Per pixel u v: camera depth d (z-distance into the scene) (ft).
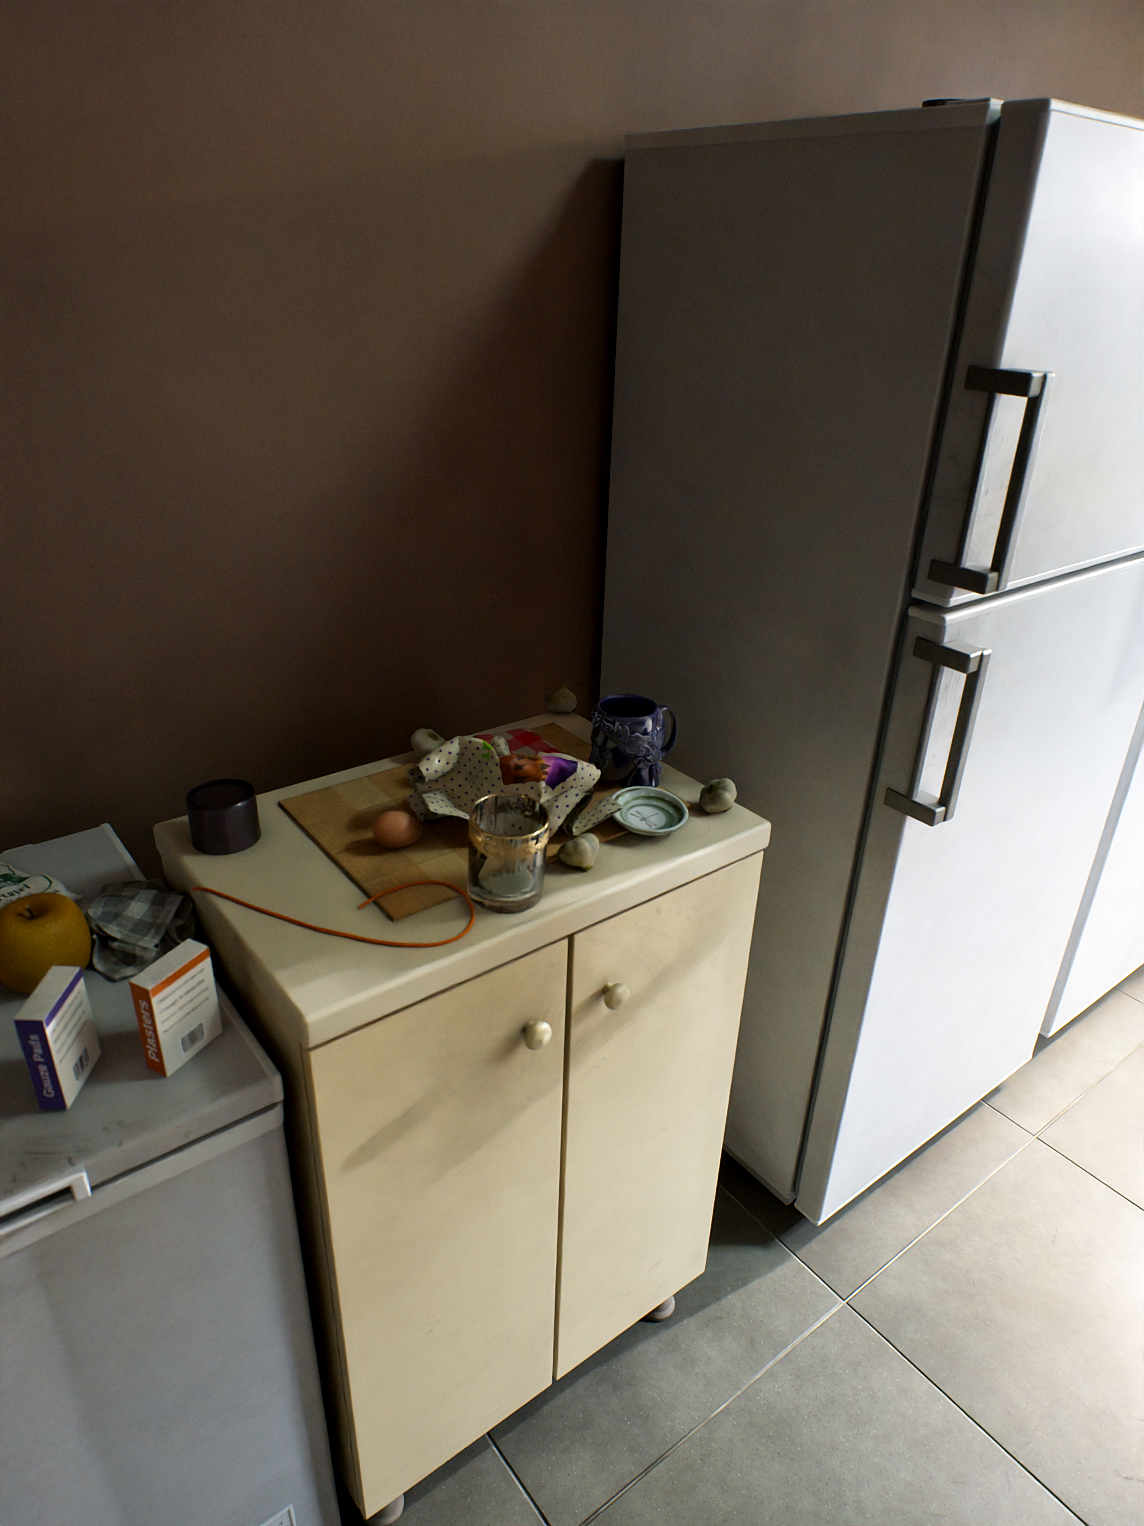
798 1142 5.679
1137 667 5.515
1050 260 3.599
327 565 4.821
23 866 4.077
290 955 3.217
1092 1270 5.737
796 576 4.638
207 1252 3.217
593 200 4.950
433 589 5.241
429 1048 3.351
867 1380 5.134
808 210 4.090
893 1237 5.903
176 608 4.452
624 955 3.823
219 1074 3.097
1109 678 5.333
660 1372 5.143
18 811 4.360
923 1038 5.632
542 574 5.645
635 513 5.406
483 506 5.236
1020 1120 6.744
